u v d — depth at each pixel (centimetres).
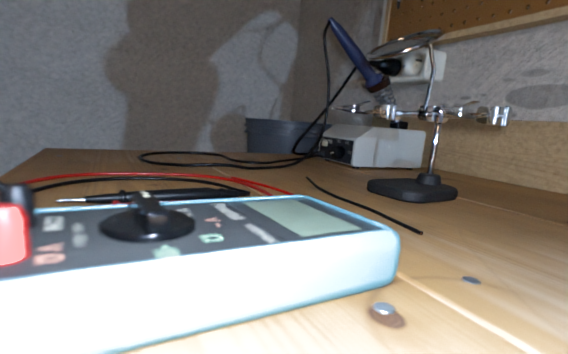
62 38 88.0
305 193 34.1
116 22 92.1
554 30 48.7
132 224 12.1
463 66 61.2
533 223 28.9
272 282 11.4
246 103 112.4
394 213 28.8
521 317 13.6
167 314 9.8
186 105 104.7
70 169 37.6
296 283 12.0
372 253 13.6
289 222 14.9
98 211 14.4
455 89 62.8
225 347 10.6
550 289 16.4
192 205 16.5
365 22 84.3
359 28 86.3
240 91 110.7
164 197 25.8
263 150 82.4
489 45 56.9
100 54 92.3
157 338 9.9
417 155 59.6
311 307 13.3
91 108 94.3
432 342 11.6
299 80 114.2
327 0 98.5
